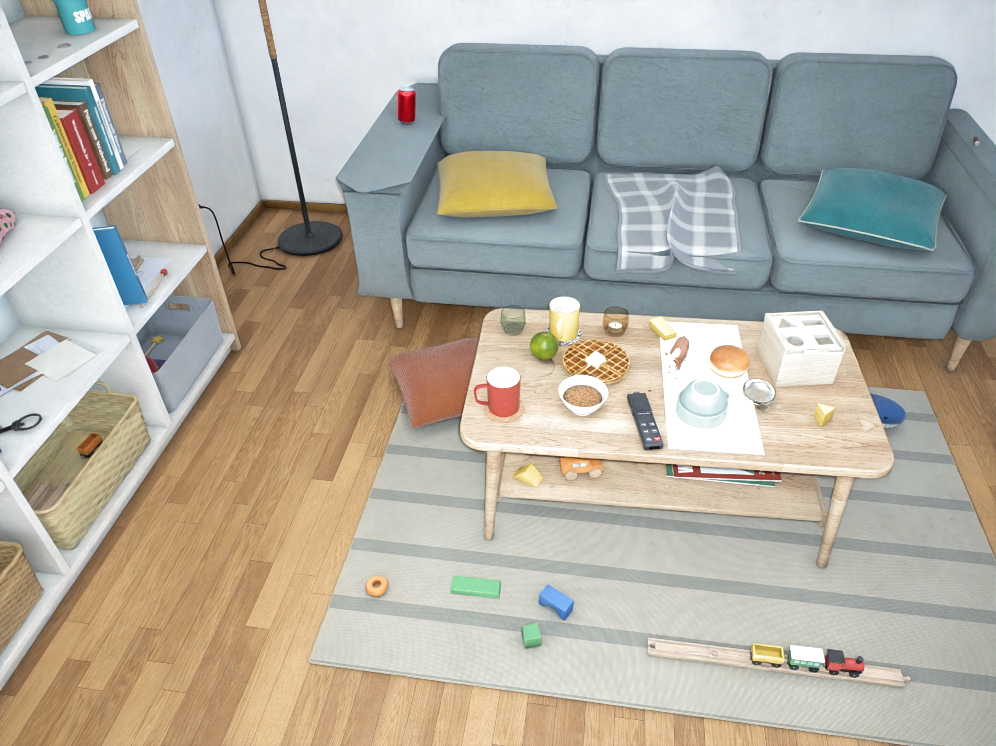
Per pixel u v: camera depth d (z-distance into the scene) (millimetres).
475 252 2478
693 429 1785
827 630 1834
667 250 2393
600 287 2529
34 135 1725
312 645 1835
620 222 2504
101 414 2242
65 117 1828
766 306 2479
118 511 2149
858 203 2348
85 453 2190
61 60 1750
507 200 2469
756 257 2356
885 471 1682
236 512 2156
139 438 2208
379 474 2249
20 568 1771
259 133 3335
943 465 2237
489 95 2780
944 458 2259
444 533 2078
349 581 1964
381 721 1689
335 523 2120
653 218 2510
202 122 2990
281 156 3392
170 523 2130
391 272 2605
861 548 2016
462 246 2475
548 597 1872
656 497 1960
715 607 1887
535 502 2156
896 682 1722
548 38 2897
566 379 1848
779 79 2597
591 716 1690
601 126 2766
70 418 2271
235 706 1722
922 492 2160
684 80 2648
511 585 1947
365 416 2453
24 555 1788
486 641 1827
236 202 3316
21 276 1683
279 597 1939
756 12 2733
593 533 2069
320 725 1685
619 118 2742
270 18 3007
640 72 2650
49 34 1909
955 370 2578
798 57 2574
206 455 2331
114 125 2220
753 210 2574
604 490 1982
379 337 2777
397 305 2746
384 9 2920
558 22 2855
